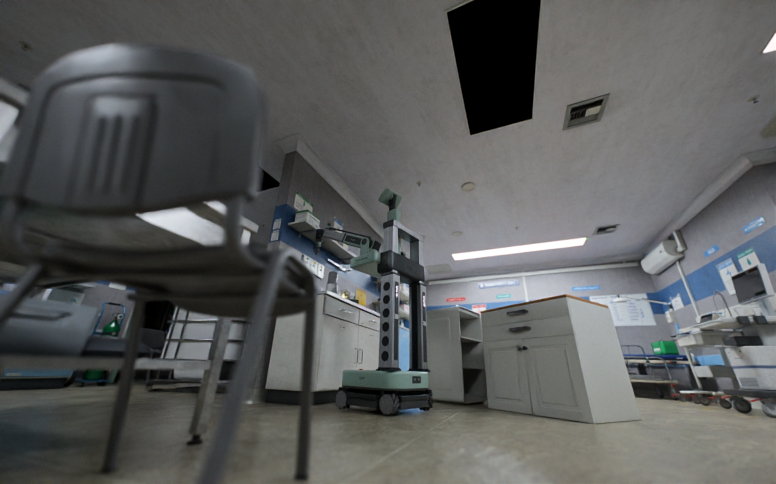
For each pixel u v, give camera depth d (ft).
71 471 2.541
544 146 10.524
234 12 6.893
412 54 7.623
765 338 9.430
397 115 9.441
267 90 8.728
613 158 11.026
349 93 8.741
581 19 6.844
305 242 10.403
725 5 6.608
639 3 6.579
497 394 7.506
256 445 3.356
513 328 7.404
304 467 2.347
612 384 6.458
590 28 7.013
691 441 4.565
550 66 7.837
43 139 1.830
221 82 1.810
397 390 6.021
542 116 9.320
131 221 3.411
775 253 10.410
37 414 5.512
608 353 6.799
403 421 5.262
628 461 3.234
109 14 7.097
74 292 13.840
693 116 9.286
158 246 4.096
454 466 2.778
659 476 2.798
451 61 7.765
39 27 7.452
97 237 3.869
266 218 16.122
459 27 6.992
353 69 8.044
